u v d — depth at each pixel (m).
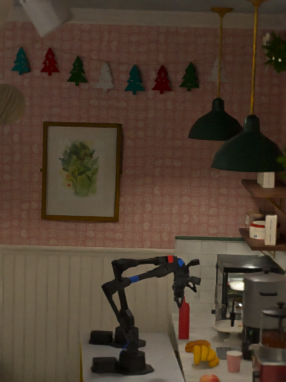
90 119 6.742
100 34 6.679
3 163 6.766
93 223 6.823
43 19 2.725
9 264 6.842
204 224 6.837
